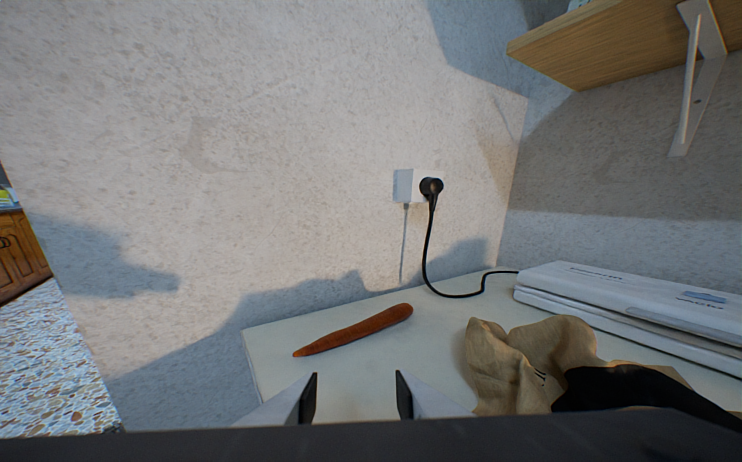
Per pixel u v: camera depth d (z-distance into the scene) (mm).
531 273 389
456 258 562
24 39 192
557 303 366
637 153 413
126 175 243
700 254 378
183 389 332
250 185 302
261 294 350
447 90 413
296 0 273
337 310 384
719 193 354
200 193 279
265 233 328
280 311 373
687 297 298
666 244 404
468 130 465
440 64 391
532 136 535
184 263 290
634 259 438
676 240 395
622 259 451
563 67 371
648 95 392
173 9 227
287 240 346
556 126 497
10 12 185
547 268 411
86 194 233
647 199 413
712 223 364
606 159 445
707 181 361
